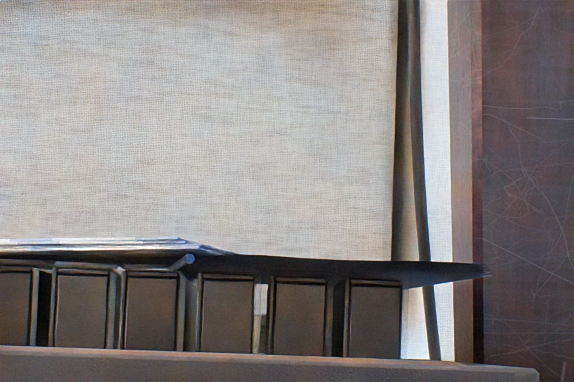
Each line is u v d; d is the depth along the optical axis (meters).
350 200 0.771
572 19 0.493
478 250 0.488
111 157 0.765
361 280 0.404
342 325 0.408
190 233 0.764
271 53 0.775
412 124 0.649
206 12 0.775
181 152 0.767
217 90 0.772
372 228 0.770
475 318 0.488
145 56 0.771
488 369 0.314
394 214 0.818
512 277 0.487
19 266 0.402
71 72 0.767
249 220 0.766
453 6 0.525
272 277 0.404
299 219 0.768
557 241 0.489
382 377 0.313
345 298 0.403
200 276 0.402
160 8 0.774
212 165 0.768
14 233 0.758
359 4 0.781
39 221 0.759
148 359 0.313
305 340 0.403
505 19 0.492
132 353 0.326
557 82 0.492
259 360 0.314
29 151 0.762
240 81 0.773
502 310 0.486
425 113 0.788
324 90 0.775
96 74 0.768
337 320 0.430
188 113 0.769
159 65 0.771
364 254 0.769
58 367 0.312
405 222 0.788
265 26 0.776
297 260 0.412
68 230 0.760
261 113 0.772
